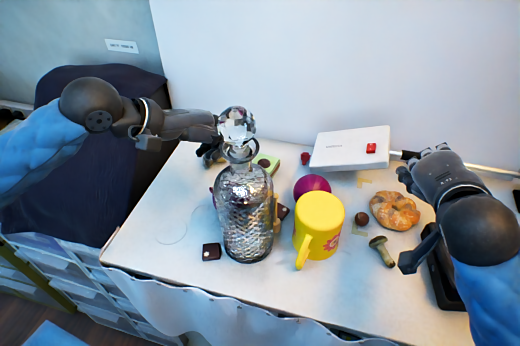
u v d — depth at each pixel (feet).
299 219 1.798
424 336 1.676
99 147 2.472
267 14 2.083
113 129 1.381
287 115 2.528
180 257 2.006
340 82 2.242
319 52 2.149
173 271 1.945
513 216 1.021
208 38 2.298
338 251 2.014
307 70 2.250
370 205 2.198
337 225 1.765
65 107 1.285
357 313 1.764
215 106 2.661
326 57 2.158
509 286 0.992
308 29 2.075
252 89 2.464
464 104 2.110
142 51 2.652
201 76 2.514
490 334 1.033
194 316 2.317
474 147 2.283
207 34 2.280
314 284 1.876
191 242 2.074
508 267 1.003
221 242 2.069
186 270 1.948
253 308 1.872
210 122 1.715
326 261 1.970
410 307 1.779
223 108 2.652
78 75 2.575
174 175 2.468
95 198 2.455
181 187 2.386
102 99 1.303
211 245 2.019
